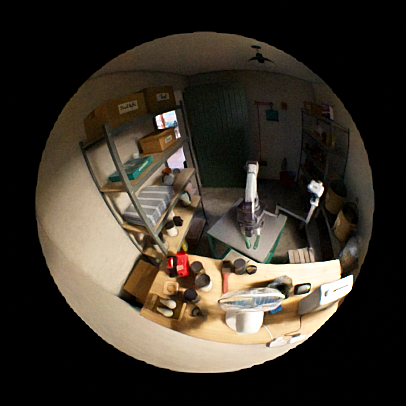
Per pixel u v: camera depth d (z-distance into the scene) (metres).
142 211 0.910
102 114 0.540
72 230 0.654
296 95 1.635
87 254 0.769
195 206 1.865
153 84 1.239
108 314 0.238
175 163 4.441
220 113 2.072
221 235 1.232
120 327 0.190
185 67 1.333
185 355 0.169
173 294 0.751
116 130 0.610
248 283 0.752
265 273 0.775
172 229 1.477
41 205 0.354
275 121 2.189
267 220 1.261
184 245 1.813
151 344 0.177
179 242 1.474
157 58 0.732
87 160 0.755
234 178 2.837
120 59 0.405
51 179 0.444
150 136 1.143
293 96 1.681
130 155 1.213
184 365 0.100
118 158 0.669
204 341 0.447
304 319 0.429
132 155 1.139
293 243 1.769
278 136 2.366
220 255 1.893
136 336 0.188
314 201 0.691
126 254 1.215
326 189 1.750
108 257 0.988
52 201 0.471
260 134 2.471
